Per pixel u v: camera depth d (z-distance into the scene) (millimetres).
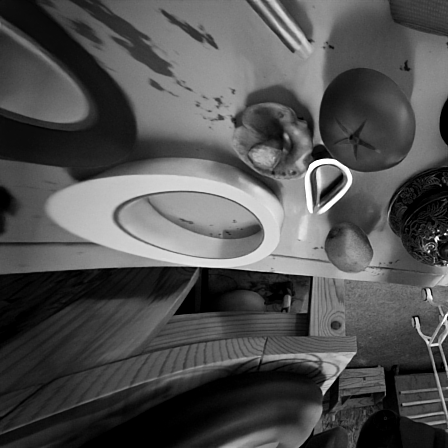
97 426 484
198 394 483
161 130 183
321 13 153
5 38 147
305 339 549
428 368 3896
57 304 795
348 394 2987
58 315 509
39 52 148
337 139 156
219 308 1129
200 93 170
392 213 258
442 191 234
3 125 135
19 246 233
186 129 183
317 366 588
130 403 472
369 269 334
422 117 205
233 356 482
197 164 191
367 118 143
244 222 245
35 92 152
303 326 632
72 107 153
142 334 501
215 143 191
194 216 231
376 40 165
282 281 1237
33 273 714
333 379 671
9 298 712
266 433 492
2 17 144
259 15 140
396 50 170
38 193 207
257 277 1183
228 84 168
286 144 185
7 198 209
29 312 759
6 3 147
